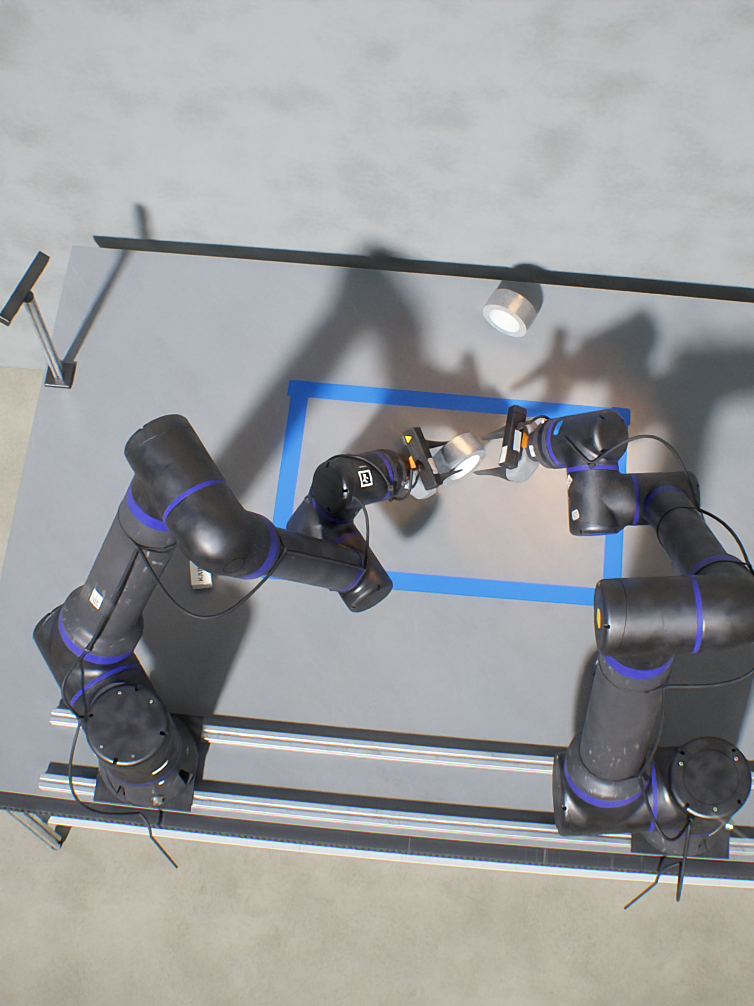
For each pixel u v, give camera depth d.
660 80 2.918
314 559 2.606
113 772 2.753
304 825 2.931
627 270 3.568
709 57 2.839
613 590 2.221
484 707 3.037
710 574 2.263
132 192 3.443
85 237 3.639
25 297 3.002
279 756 2.992
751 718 3.024
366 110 3.093
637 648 2.217
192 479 2.344
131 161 3.329
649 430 3.314
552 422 2.863
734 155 3.116
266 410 3.334
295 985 3.569
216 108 3.128
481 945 3.613
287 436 3.306
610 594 2.215
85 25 2.910
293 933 3.626
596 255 3.520
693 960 3.592
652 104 2.989
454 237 3.504
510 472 2.934
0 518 4.115
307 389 3.357
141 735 2.687
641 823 2.663
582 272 3.594
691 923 3.633
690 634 2.205
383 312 3.445
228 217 3.507
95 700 2.718
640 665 2.260
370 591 2.819
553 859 2.902
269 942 3.616
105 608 2.627
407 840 2.920
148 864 3.700
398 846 2.914
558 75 2.935
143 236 3.614
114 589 2.581
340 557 2.716
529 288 3.474
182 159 3.307
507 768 2.957
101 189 3.441
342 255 3.619
